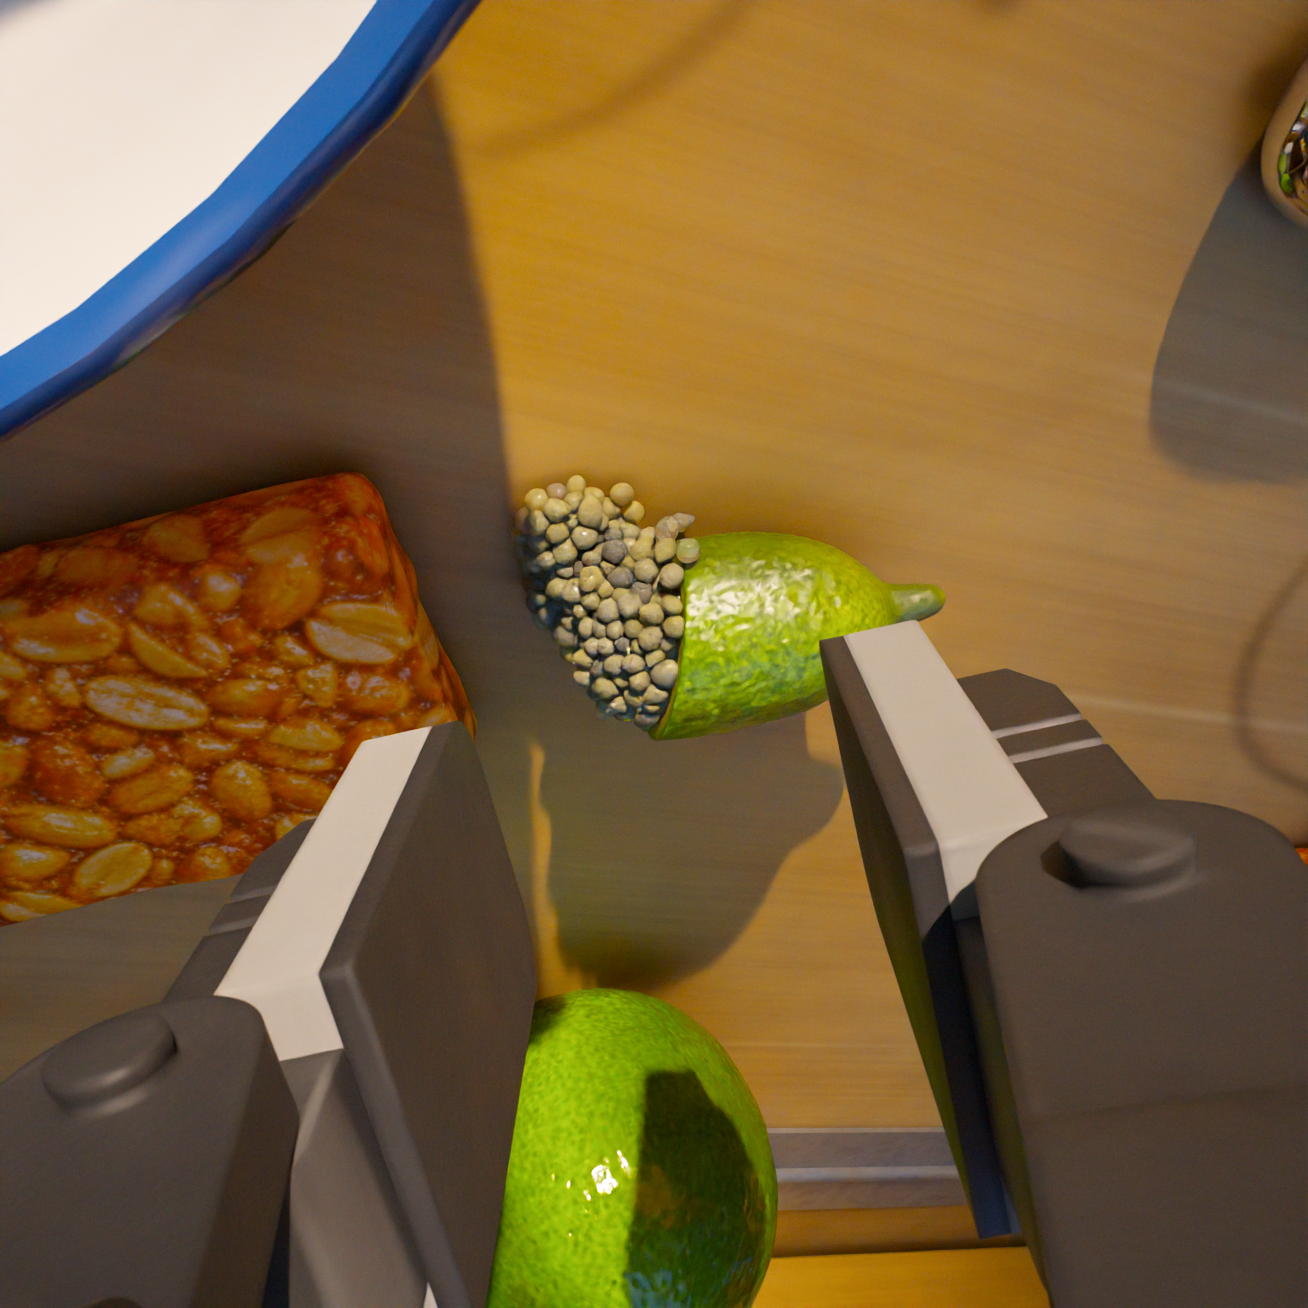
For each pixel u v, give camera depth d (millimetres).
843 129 122
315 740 143
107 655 130
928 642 87
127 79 68
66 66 73
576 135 118
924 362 142
